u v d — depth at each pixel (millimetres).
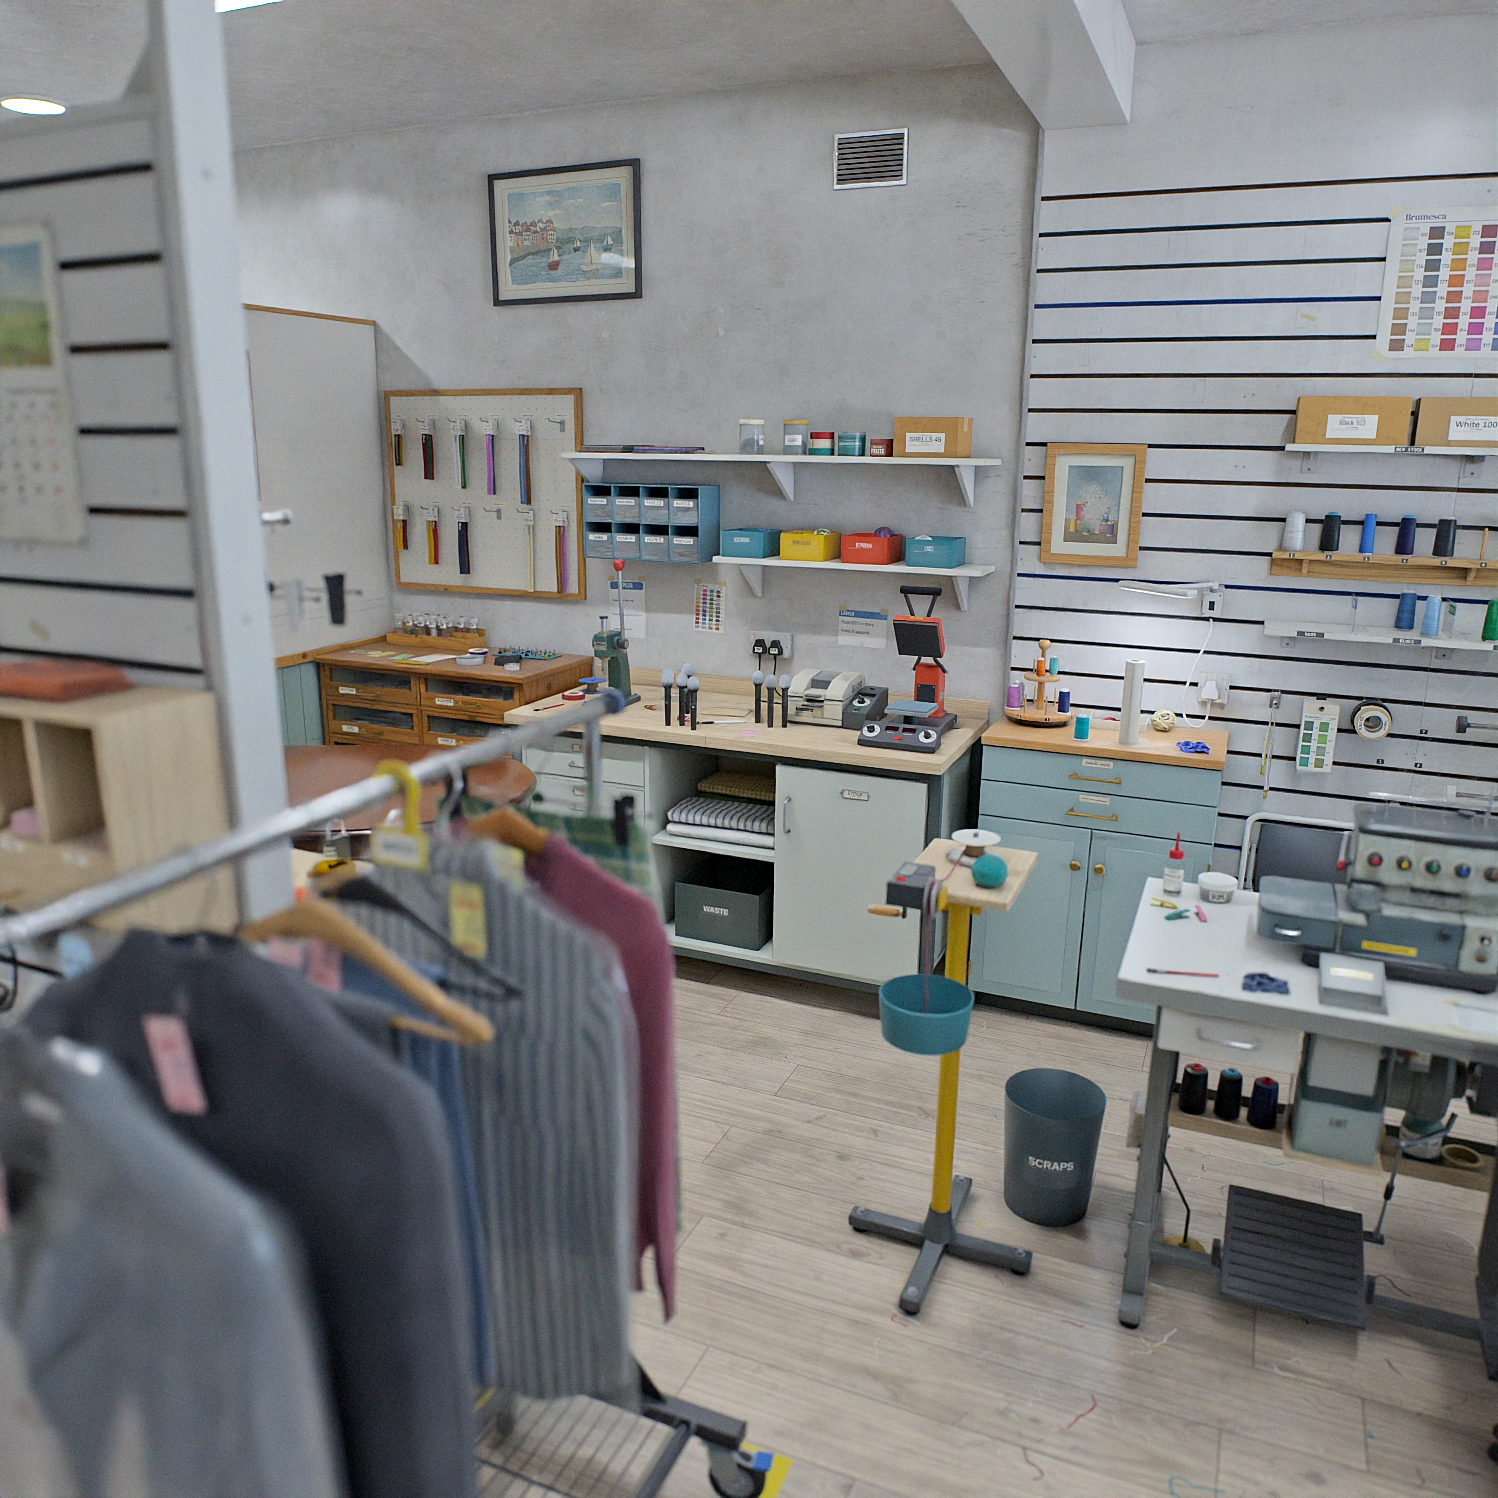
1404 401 3029
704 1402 2183
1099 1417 2155
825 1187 2831
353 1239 1039
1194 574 3508
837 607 3998
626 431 4157
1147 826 3367
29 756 1423
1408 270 3113
